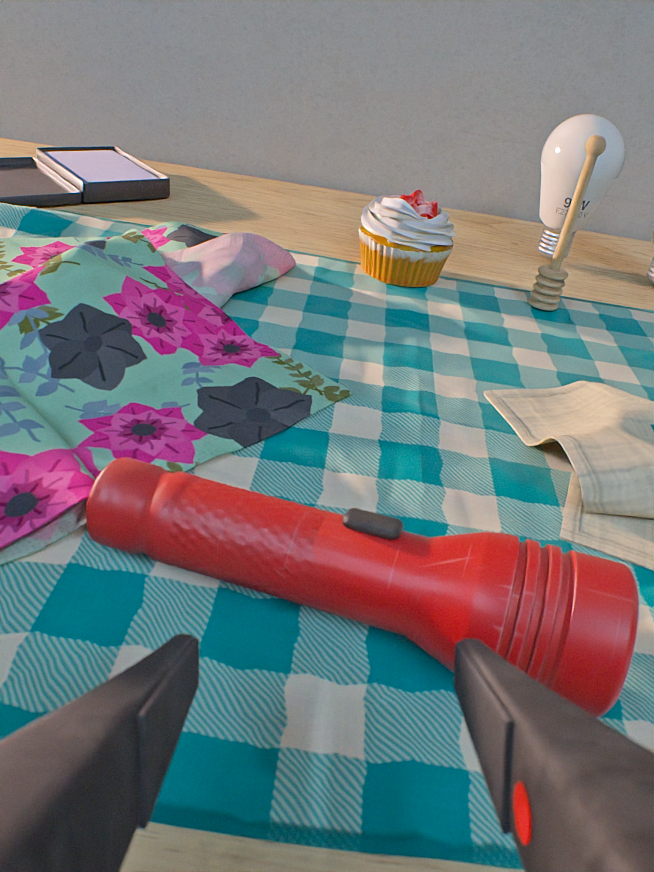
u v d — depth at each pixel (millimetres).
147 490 211
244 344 359
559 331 434
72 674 187
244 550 200
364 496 270
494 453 308
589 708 179
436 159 632
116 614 206
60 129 647
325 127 625
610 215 646
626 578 182
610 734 86
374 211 446
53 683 184
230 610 213
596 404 339
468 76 591
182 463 266
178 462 266
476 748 110
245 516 203
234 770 171
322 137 630
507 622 178
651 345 435
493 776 99
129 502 209
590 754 80
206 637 204
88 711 91
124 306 335
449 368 371
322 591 196
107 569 221
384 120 617
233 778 170
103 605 208
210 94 618
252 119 627
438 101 605
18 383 294
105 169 549
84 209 508
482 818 169
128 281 346
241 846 158
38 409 287
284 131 630
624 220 647
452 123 614
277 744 179
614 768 76
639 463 274
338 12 573
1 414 258
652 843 61
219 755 174
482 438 316
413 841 162
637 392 377
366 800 169
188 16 584
